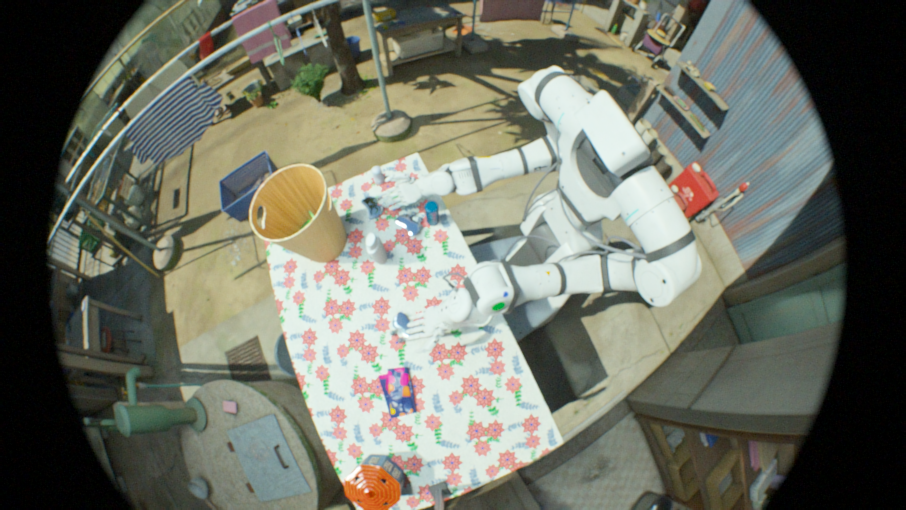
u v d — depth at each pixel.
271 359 1.572
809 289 0.772
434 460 0.733
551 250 0.794
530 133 2.185
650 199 0.356
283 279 0.919
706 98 1.237
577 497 1.280
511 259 1.039
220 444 0.864
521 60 2.596
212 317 1.646
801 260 0.852
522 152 0.745
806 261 0.791
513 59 2.597
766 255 1.218
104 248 1.845
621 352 1.599
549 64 2.596
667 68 2.913
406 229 0.956
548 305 1.329
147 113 0.683
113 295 1.650
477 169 0.756
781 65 0.491
